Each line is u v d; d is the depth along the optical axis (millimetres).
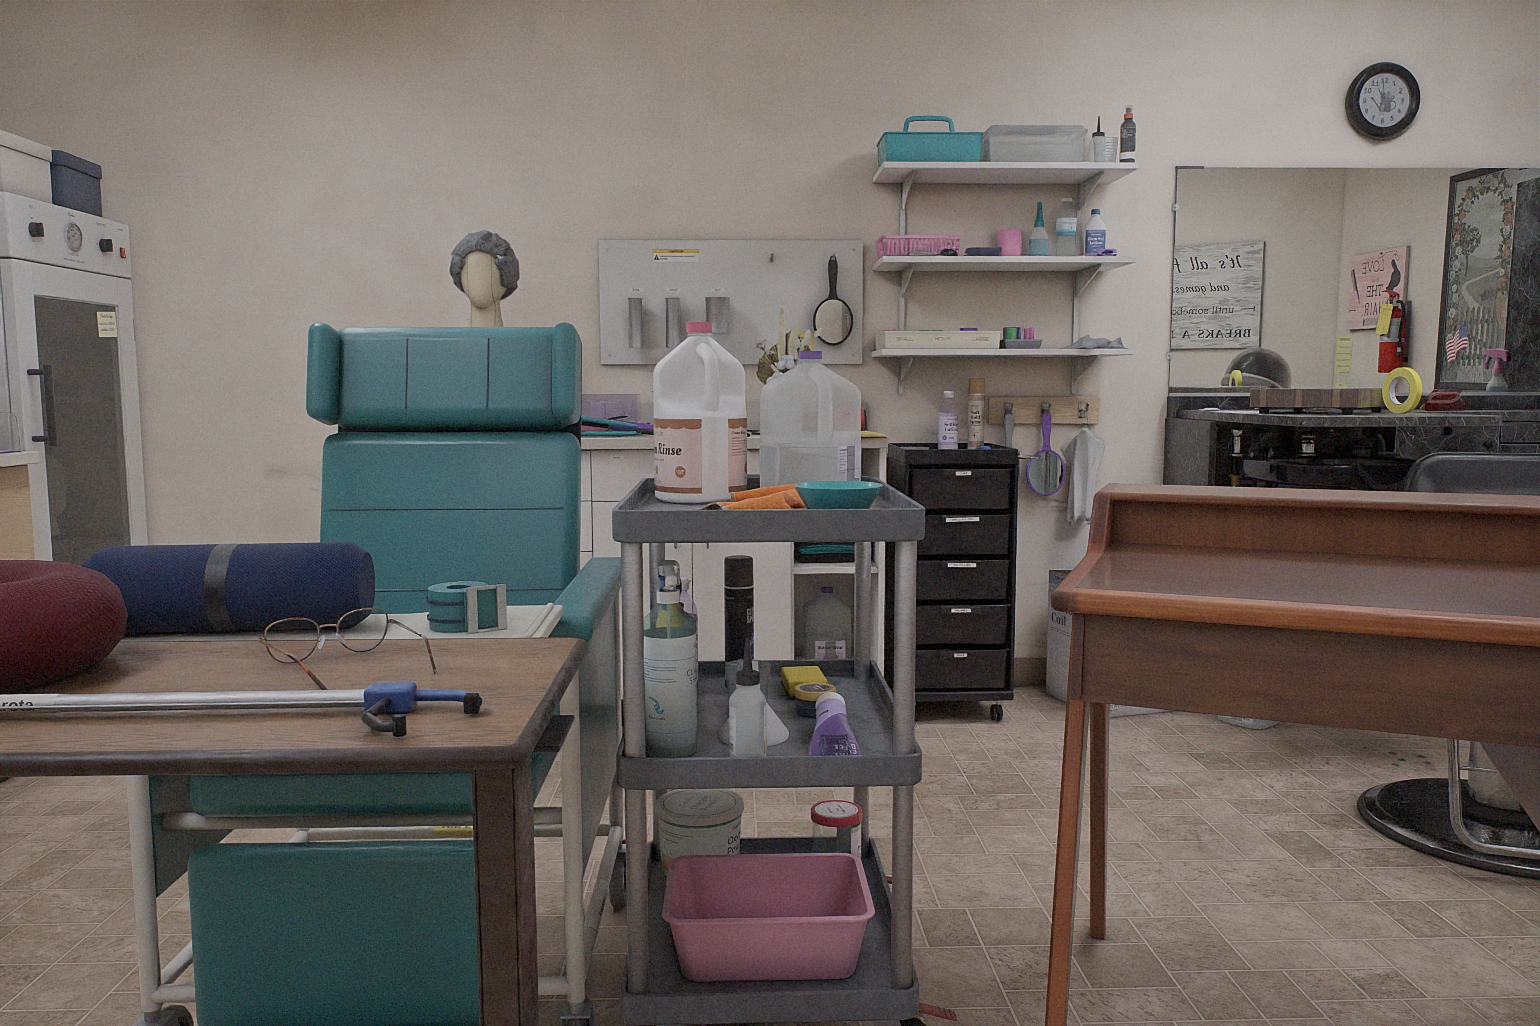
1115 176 3522
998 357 3718
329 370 2033
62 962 2008
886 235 3483
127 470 3516
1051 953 1584
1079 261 3420
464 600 1344
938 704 3624
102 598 1080
